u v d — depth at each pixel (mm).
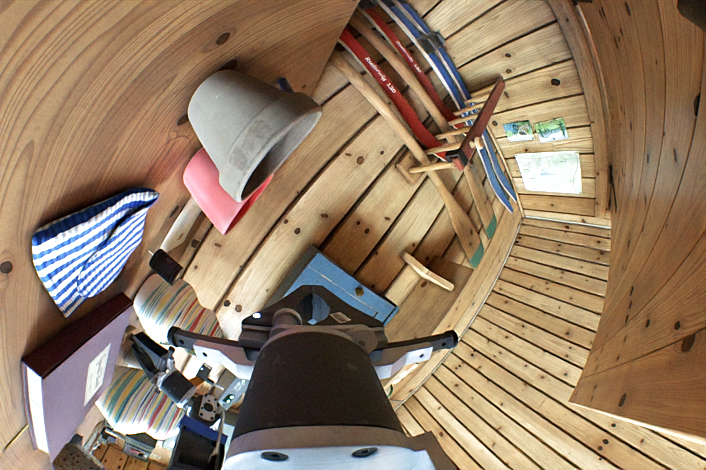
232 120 107
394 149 595
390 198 614
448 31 466
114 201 78
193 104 104
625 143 161
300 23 123
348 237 581
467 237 746
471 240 766
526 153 695
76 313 62
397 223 638
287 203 504
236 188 126
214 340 81
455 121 574
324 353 60
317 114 157
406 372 591
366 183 577
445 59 520
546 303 639
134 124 67
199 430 148
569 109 359
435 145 600
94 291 81
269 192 482
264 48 125
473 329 908
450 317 843
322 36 177
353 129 538
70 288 51
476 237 788
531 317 669
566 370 374
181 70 72
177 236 283
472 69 561
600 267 456
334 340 70
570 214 678
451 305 537
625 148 167
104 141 50
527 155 699
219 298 464
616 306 190
